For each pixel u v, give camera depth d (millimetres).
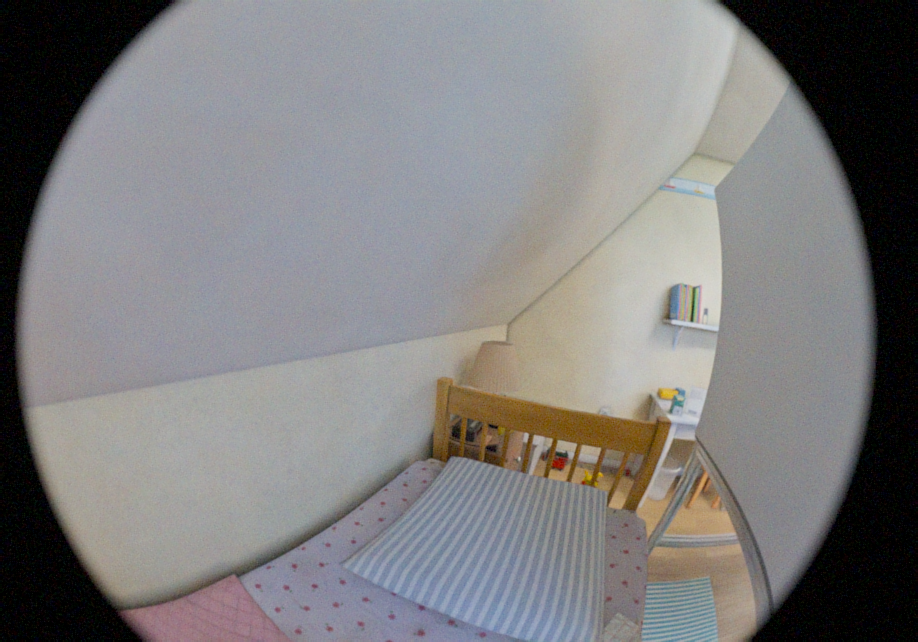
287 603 294
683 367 1362
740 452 352
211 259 223
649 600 486
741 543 183
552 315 1836
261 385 474
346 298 486
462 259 648
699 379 1294
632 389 1572
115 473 147
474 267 734
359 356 732
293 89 138
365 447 786
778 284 267
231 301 294
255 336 389
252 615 217
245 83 102
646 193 1230
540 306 1875
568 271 1745
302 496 567
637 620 229
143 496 193
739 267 464
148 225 127
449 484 690
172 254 174
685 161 1130
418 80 197
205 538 296
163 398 277
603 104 350
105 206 67
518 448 1241
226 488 379
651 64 241
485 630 306
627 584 348
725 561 430
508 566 395
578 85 283
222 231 209
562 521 514
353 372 718
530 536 475
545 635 238
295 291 376
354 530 585
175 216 149
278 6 51
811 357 141
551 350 1861
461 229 525
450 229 502
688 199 1195
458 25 142
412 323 812
